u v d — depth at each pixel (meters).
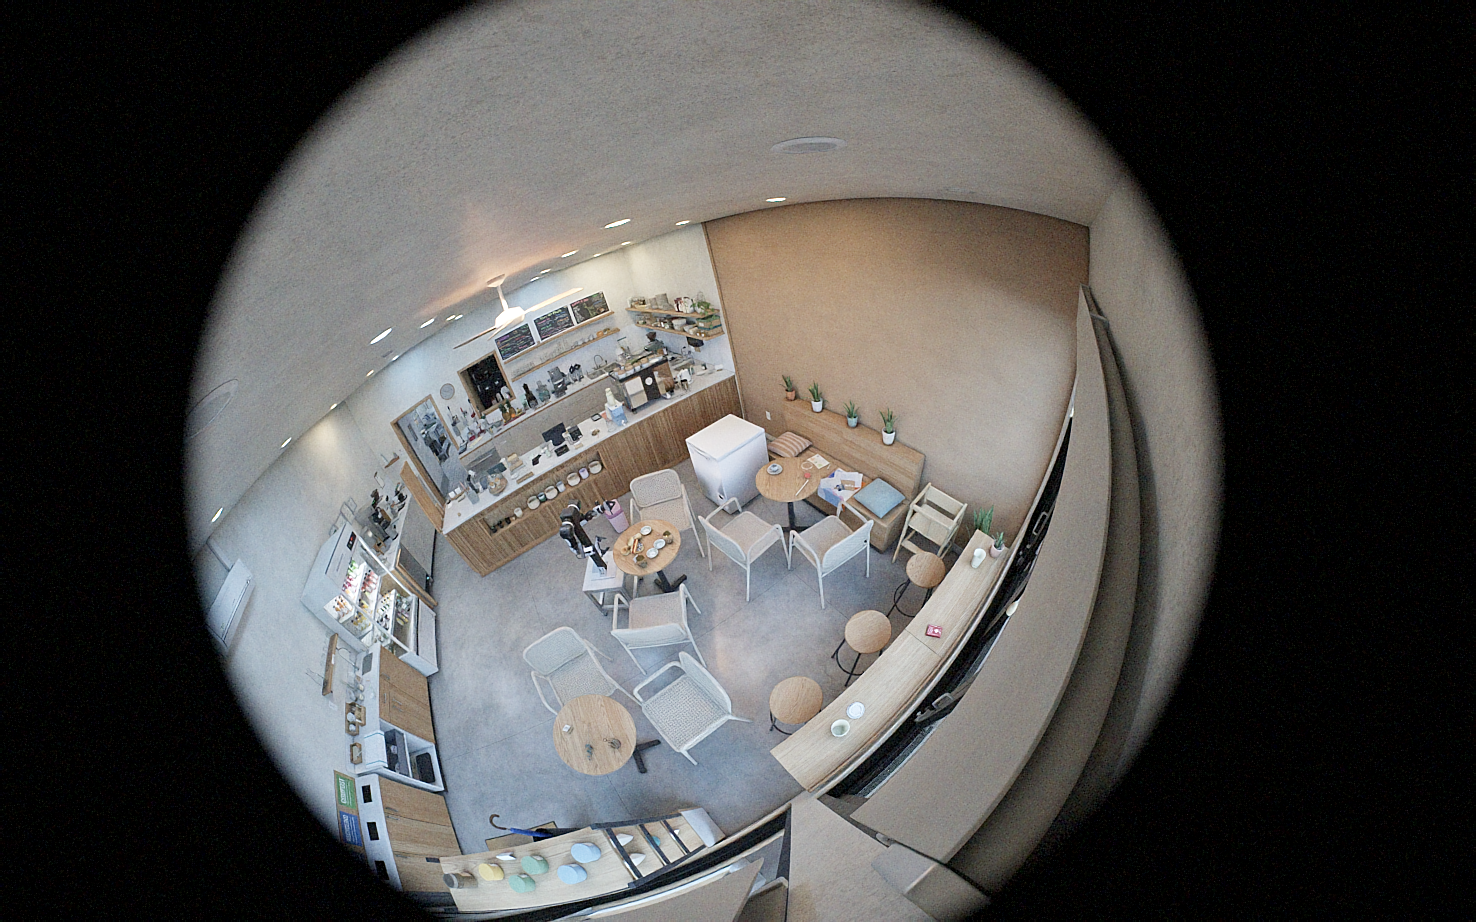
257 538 1.097
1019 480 1.891
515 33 0.054
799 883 0.168
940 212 1.445
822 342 3.189
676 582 3.382
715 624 2.969
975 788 0.063
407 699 2.029
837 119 0.333
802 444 3.870
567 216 0.853
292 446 2.037
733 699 2.358
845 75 0.174
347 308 0.399
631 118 0.277
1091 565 0.100
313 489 2.352
